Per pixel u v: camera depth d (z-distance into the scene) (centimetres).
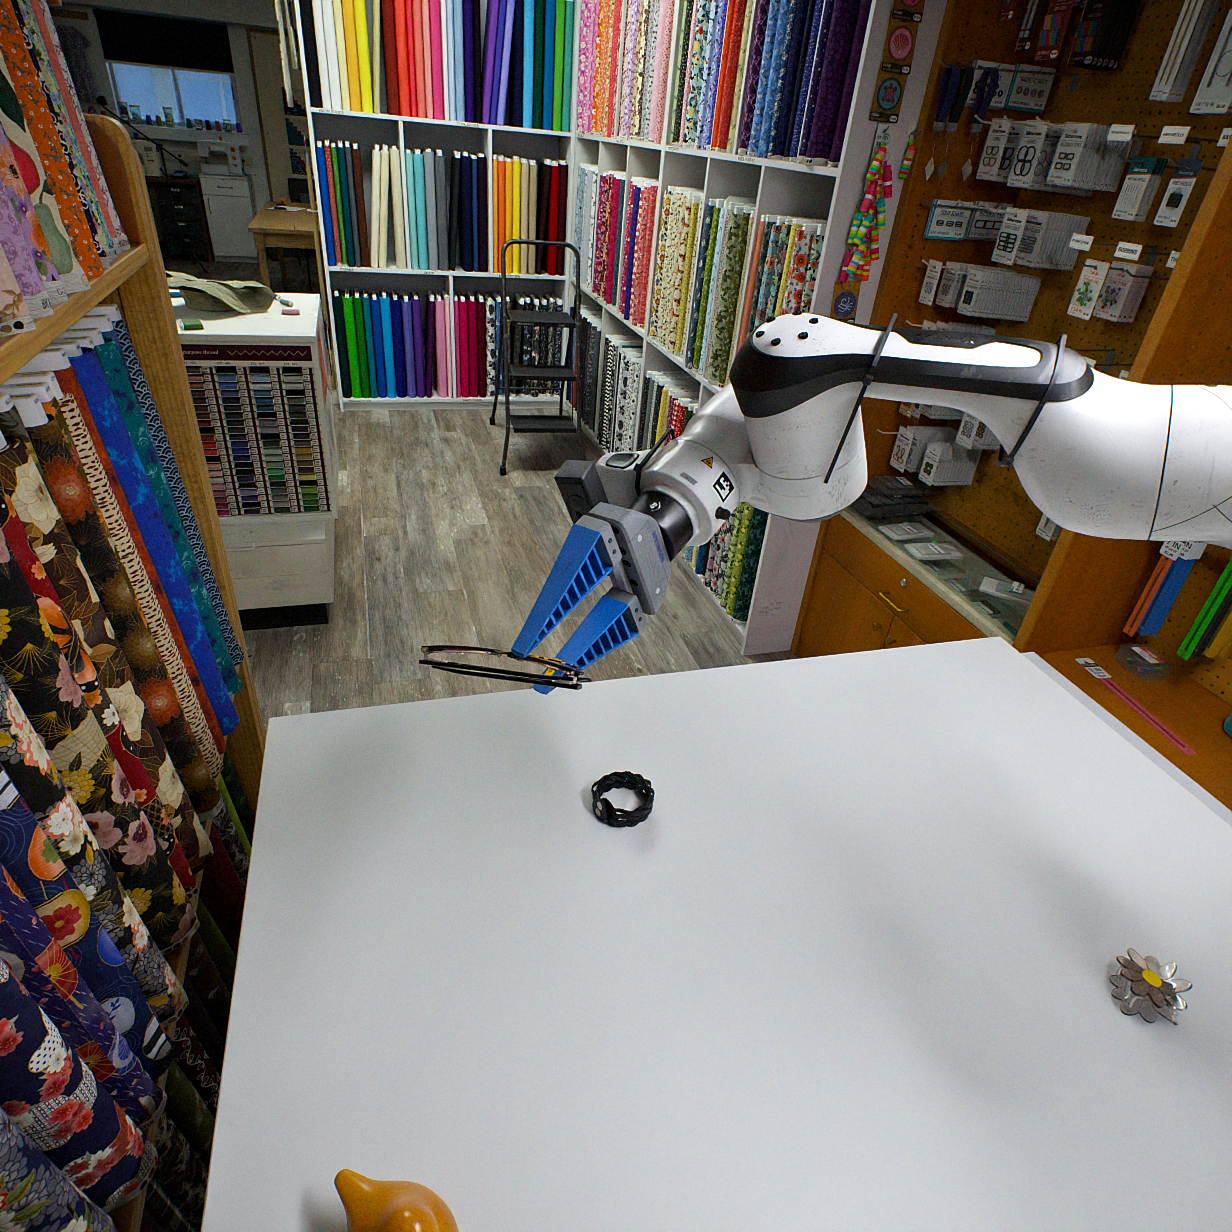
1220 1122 68.2
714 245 269.8
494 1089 65.4
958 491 241.2
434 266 431.7
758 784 99.2
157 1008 78.8
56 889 61.7
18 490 68.1
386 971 73.5
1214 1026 75.9
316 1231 56.1
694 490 66.3
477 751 99.9
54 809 63.8
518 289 476.8
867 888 86.6
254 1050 66.4
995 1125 66.3
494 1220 57.6
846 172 195.7
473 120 401.2
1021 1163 64.0
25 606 64.5
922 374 55.4
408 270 426.9
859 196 200.0
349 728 101.5
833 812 96.1
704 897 83.7
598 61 369.4
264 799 90.1
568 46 396.0
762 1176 61.6
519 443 436.6
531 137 435.7
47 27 82.7
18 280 63.4
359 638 264.5
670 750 103.2
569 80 404.1
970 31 183.6
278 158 823.8
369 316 435.7
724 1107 65.7
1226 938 85.0
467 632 273.1
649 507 66.5
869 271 207.6
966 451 223.4
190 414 114.9
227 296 240.1
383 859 84.3
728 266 259.5
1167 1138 66.6
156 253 103.9
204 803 102.4
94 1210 61.9
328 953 74.5
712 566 295.9
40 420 74.2
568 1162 61.2
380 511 348.5
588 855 87.2
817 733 108.8
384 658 256.1
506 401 387.6
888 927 82.5
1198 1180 64.0
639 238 336.4
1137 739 114.4
